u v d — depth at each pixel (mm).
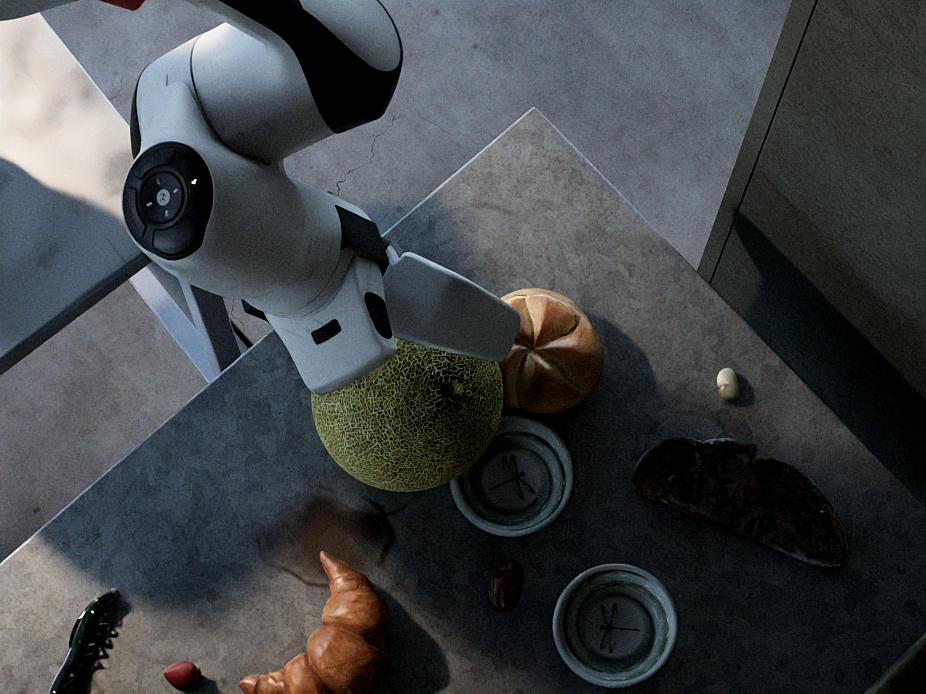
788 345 2019
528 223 1730
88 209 1779
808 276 1853
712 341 1702
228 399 1687
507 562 1632
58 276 1762
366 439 1553
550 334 1661
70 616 1636
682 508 1650
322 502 1662
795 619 1637
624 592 1634
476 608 1639
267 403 1686
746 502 1652
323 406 1580
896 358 1816
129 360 2611
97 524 1657
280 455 1674
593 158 2689
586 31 2740
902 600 1641
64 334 2620
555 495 1651
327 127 1335
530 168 1744
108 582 1644
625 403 1687
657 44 2735
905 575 1647
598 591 1633
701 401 1688
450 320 1408
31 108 1806
